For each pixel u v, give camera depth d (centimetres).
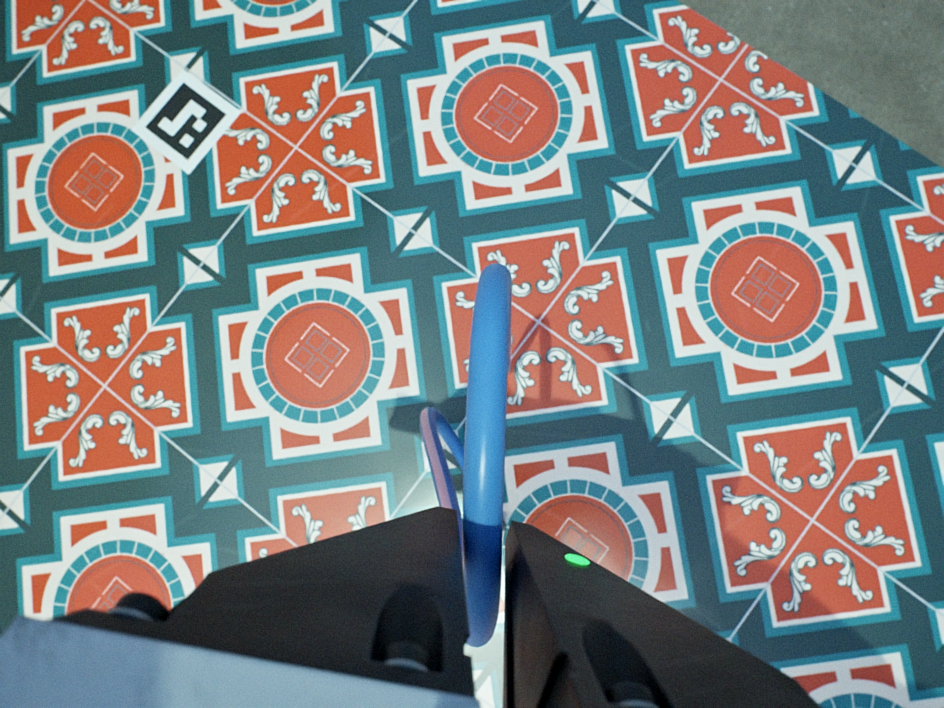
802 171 38.2
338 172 40.0
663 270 38.0
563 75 40.0
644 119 39.3
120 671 5.4
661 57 39.7
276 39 41.6
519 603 10.2
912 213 37.5
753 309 37.3
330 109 40.6
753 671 8.0
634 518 36.2
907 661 34.3
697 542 35.8
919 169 37.8
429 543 10.2
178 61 41.8
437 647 7.3
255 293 39.3
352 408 38.0
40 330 39.9
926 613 34.5
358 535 9.9
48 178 41.3
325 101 40.7
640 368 37.3
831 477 35.8
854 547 35.2
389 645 6.8
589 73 39.9
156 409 38.7
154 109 41.4
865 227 37.6
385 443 37.6
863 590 34.9
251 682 5.5
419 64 40.7
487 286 13.0
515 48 40.4
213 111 41.1
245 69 41.4
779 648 34.8
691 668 7.7
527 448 37.1
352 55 41.1
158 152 41.0
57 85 42.1
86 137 41.5
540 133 39.6
